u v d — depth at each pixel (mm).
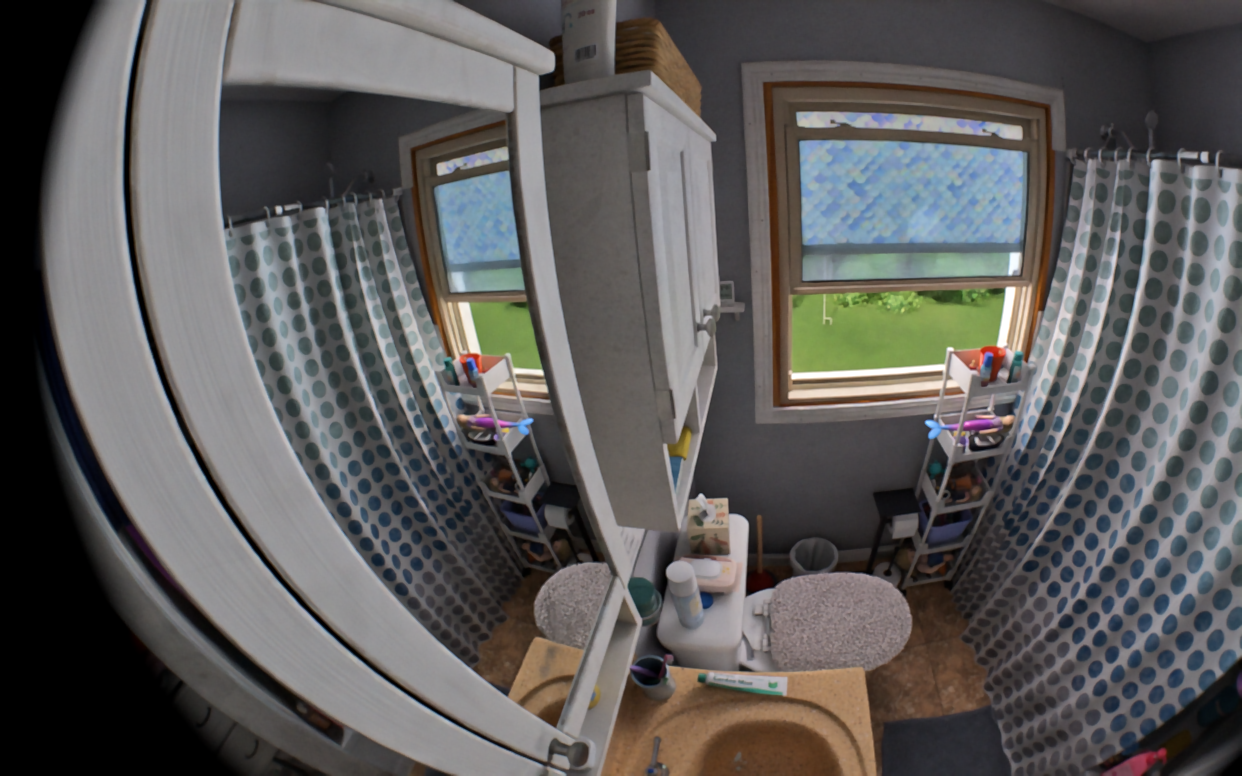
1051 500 889
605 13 340
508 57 195
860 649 792
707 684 517
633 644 368
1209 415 381
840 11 951
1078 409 865
